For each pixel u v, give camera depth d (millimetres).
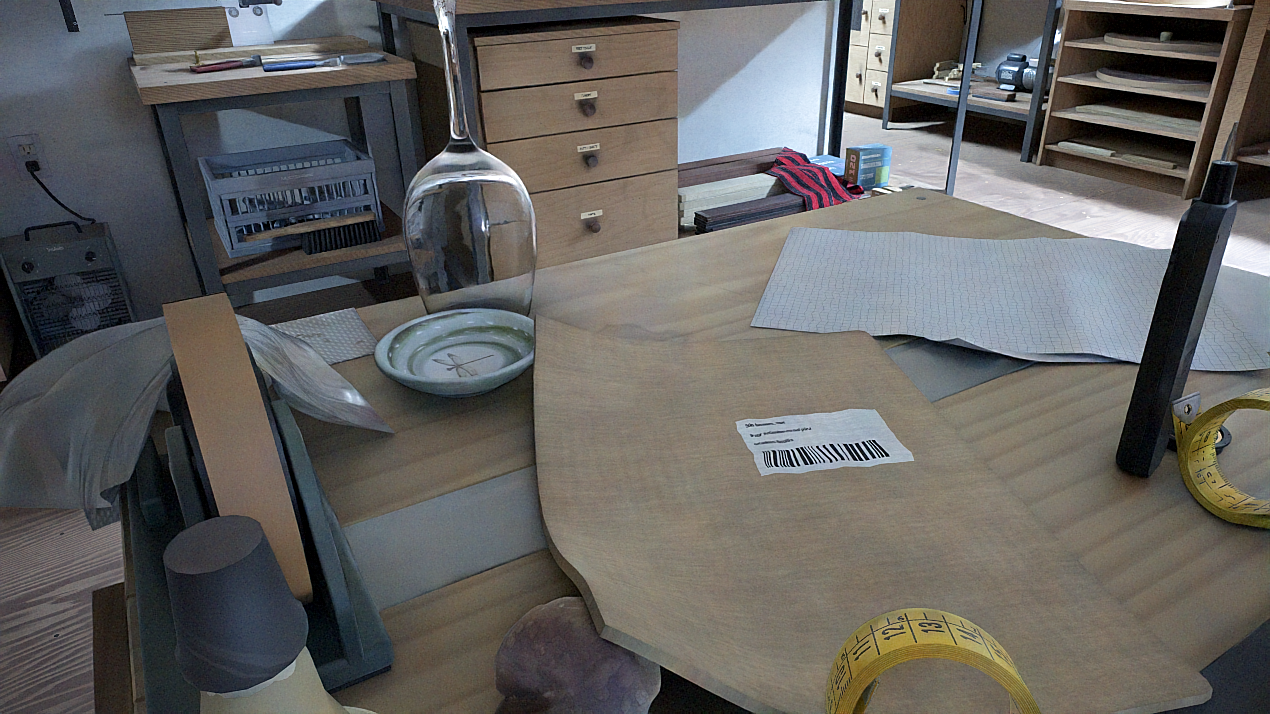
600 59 2278
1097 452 416
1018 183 3742
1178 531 361
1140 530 362
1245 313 554
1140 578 336
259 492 248
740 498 380
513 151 2252
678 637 262
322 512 283
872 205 786
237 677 89
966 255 659
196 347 254
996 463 409
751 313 572
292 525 255
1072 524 367
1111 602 316
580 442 418
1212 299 564
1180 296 356
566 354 479
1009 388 474
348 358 522
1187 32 3785
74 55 2222
